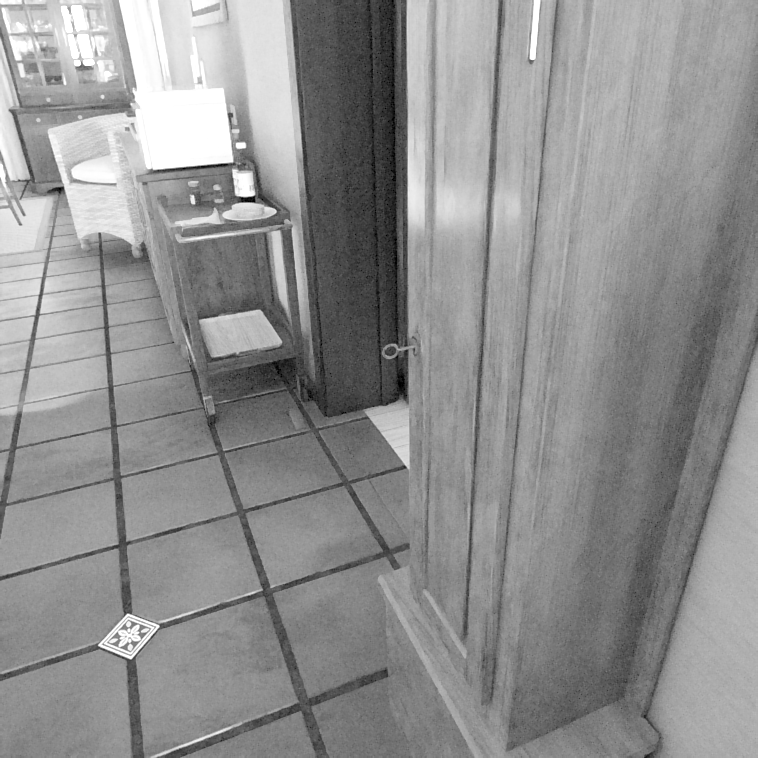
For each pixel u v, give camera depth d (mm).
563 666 864
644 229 572
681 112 530
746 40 523
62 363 2981
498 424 685
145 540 1904
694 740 874
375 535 1895
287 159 2245
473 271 672
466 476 797
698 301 642
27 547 1886
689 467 755
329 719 1382
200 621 1627
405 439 2337
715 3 497
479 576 817
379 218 2182
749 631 744
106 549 1874
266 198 2507
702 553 787
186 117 2527
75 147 4391
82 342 3188
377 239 2219
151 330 3298
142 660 1528
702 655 825
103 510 2027
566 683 888
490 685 894
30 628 1622
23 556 1853
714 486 747
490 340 663
